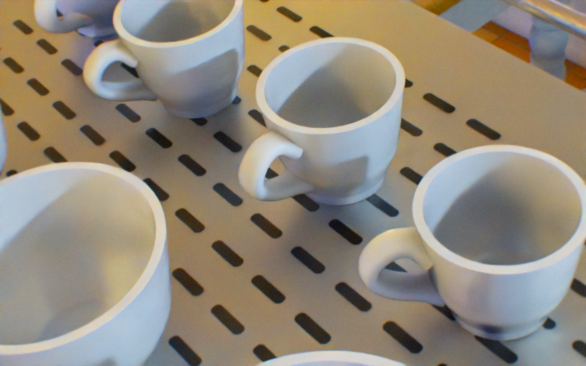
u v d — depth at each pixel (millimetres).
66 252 417
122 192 392
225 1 502
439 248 352
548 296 357
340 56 449
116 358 355
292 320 407
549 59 2141
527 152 379
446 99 489
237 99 511
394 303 405
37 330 408
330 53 449
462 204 395
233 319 411
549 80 488
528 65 499
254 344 401
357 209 445
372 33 535
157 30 515
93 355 346
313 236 438
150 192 379
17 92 543
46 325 410
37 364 339
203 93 486
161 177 479
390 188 452
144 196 378
